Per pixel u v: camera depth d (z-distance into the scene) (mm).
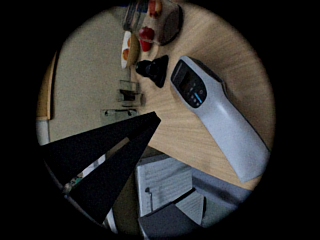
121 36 691
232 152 115
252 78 135
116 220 643
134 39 482
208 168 209
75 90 565
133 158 68
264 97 123
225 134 123
